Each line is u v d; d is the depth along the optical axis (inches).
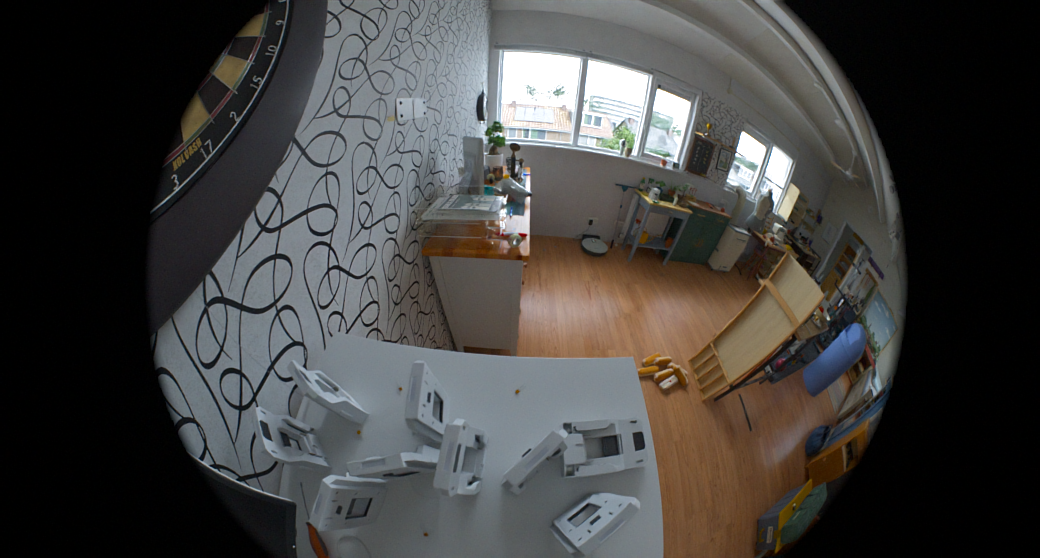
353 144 15.26
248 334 6.55
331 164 13.23
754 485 22.33
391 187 24.09
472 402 11.91
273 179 7.69
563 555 5.16
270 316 8.72
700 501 26.03
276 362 8.71
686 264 103.66
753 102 48.41
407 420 6.64
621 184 89.27
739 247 87.07
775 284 32.77
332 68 8.27
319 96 8.73
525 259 34.16
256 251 7.39
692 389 52.44
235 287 5.71
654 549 4.49
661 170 84.22
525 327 69.13
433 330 43.35
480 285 41.16
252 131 3.89
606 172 87.88
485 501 7.59
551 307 76.08
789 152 57.07
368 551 3.35
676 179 86.06
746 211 90.54
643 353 63.11
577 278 88.44
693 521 21.99
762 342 34.44
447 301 44.04
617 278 90.19
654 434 43.63
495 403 12.00
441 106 32.97
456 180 50.78
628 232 100.34
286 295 10.39
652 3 24.59
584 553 3.25
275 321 9.17
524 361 14.32
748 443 34.30
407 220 29.80
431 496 7.34
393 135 21.57
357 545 3.40
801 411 33.41
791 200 71.03
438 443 9.75
